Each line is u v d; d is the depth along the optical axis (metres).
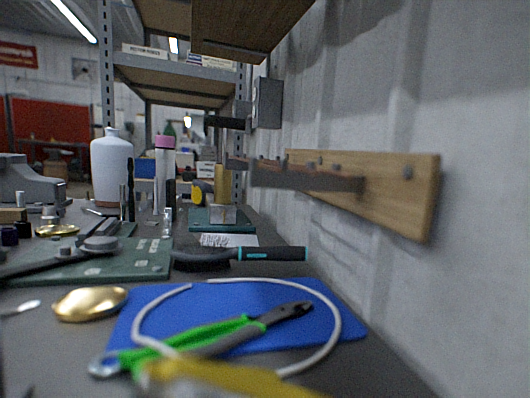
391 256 0.379
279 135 0.873
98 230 0.557
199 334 0.310
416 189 0.301
